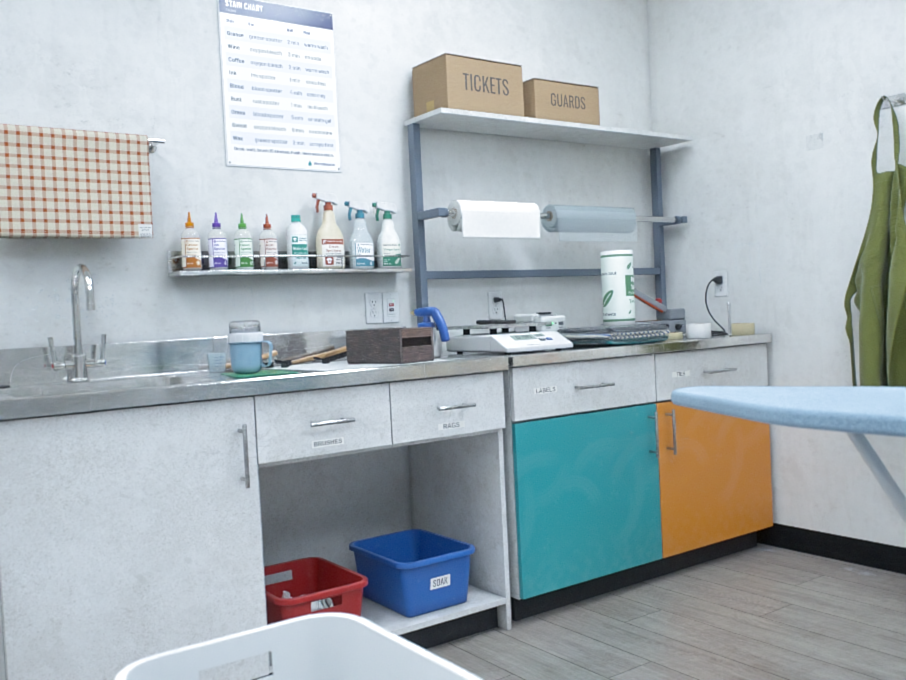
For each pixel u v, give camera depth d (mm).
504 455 2964
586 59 3925
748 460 3622
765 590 3193
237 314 2988
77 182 2579
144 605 2218
